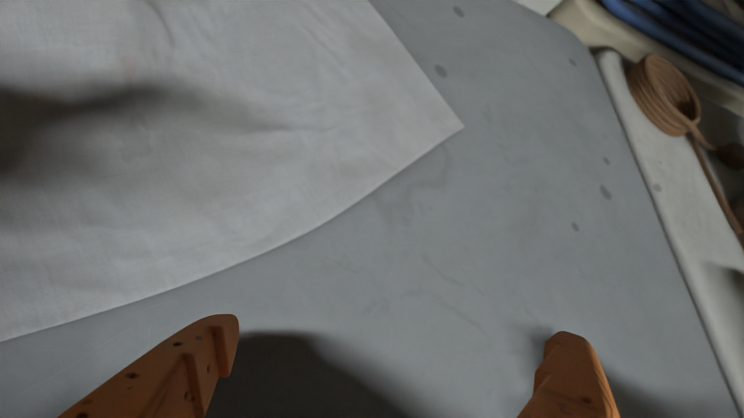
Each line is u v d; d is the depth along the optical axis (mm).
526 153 448
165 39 284
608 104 575
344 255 302
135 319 229
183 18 305
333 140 335
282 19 359
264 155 302
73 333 215
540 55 542
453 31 474
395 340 295
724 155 663
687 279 507
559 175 460
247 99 314
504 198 405
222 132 294
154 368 95
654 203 544
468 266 351
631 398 378
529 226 405
